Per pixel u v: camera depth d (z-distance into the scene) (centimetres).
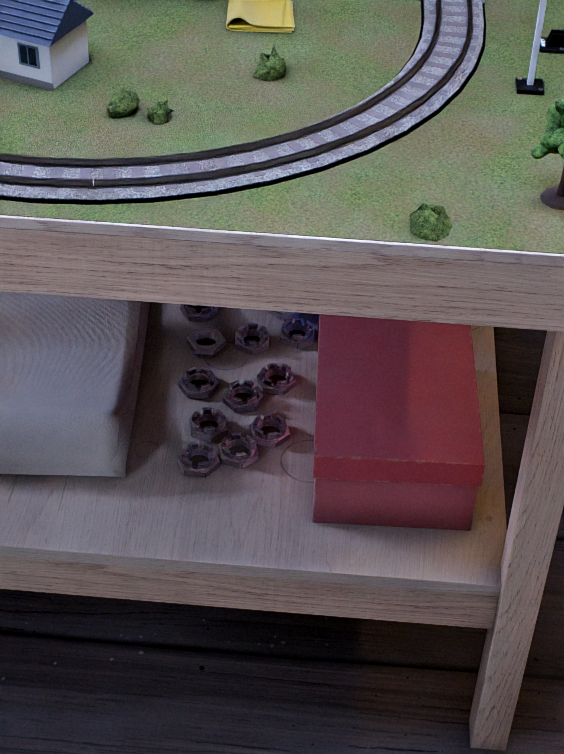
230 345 178.3
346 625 179.9
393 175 121.3
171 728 166.5
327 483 149.3
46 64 130.2
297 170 120.5
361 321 165.3
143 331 176.9
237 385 169.9
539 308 115.9
